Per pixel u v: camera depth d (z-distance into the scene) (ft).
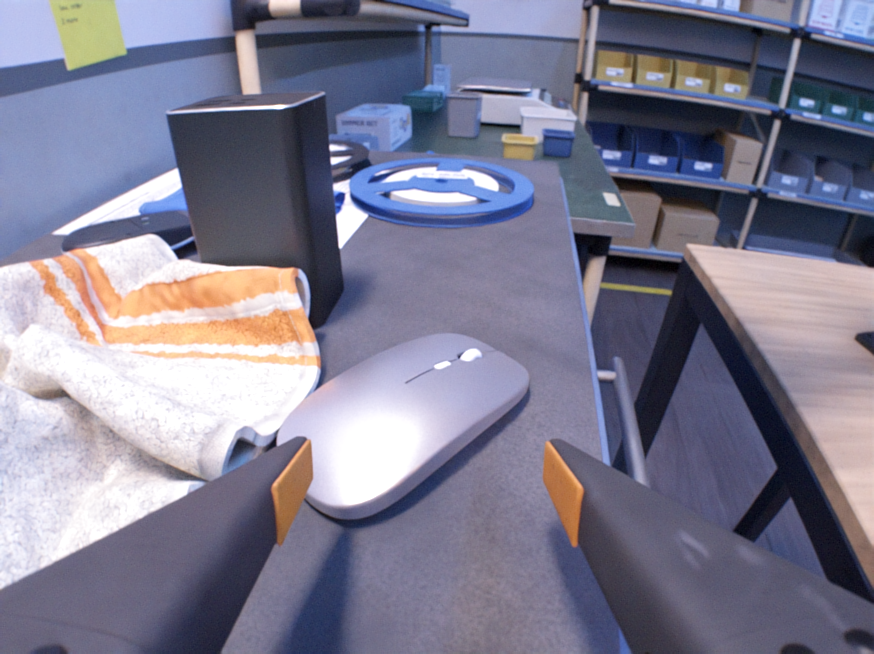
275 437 0.615
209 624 0.205
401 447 0.521
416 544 0.492
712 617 0.178
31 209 1.223
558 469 0.379
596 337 6.229
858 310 1.220
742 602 0.183
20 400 0.420
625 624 0.234
